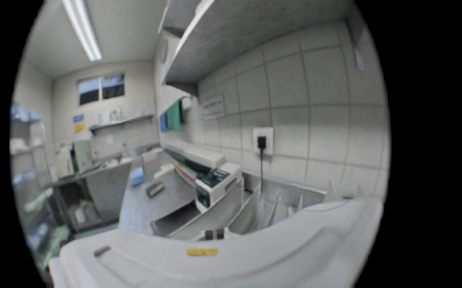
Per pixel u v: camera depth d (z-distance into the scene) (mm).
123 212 367
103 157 1430
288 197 263
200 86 651
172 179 546
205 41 276
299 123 227
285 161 287
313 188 184
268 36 221
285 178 290
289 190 261
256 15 158
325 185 151
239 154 477
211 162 448
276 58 246
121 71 1565
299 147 236
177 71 449
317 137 177
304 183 223
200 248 50
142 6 699
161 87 1512
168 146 1521
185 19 452
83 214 840
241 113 431
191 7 373
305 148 217
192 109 786
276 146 314
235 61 395
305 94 192
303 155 225
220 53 349
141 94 1895
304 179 224
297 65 190
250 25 197
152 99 2062
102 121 1307
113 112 1437
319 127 167
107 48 999
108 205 1089
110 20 617
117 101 1578
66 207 551
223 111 517
